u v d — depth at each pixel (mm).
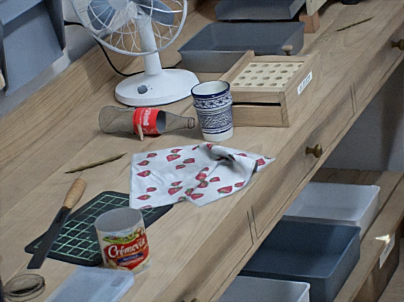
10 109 2595
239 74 2599
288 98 2445
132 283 1986
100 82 2835
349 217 3395
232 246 2252
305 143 2550
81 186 2314
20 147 2562
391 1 3051
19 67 2541
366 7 3042
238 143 2428
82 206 2280
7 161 2523
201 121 2442
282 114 2450
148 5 2595
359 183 3577
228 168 2328
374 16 2952
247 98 2466
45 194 2362
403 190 3493
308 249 3254
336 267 3000
